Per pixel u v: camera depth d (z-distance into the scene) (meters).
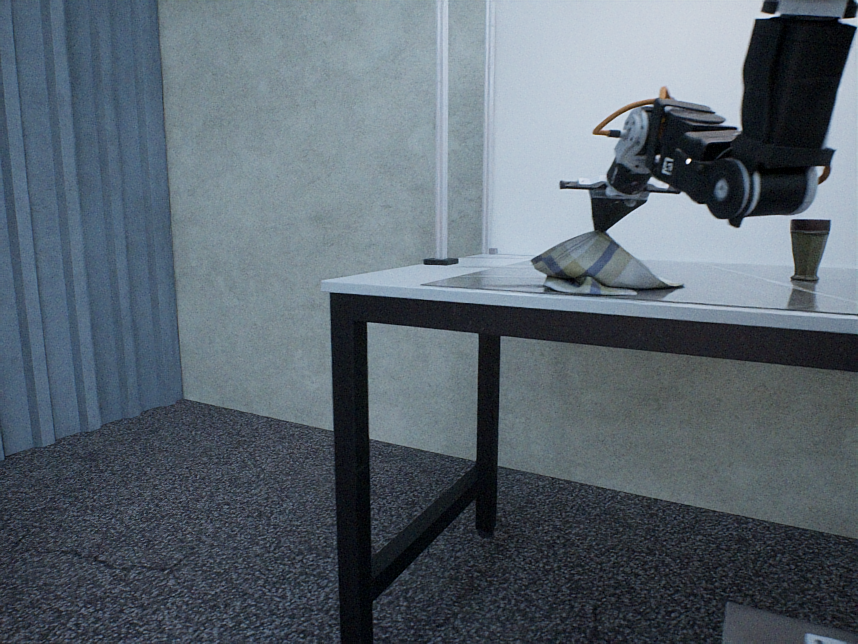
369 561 1.182
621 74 1.468
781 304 0.800
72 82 2.445
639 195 0.858
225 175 2.708
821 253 1.054
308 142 2.467
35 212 2.365
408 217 2.302
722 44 1.359
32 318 2.359
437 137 1.333
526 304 0.900
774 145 0.535
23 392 2.382
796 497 1.818
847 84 1.263
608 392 2.043
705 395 1.899
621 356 2.004
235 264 2.761
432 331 2.329
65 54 2.378
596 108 1.508
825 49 0.499
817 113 0.526
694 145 0.633
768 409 1.819
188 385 3.042
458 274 1.172
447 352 2.312
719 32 1.358
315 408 2.667
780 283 1.027
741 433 1.865
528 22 1.551
